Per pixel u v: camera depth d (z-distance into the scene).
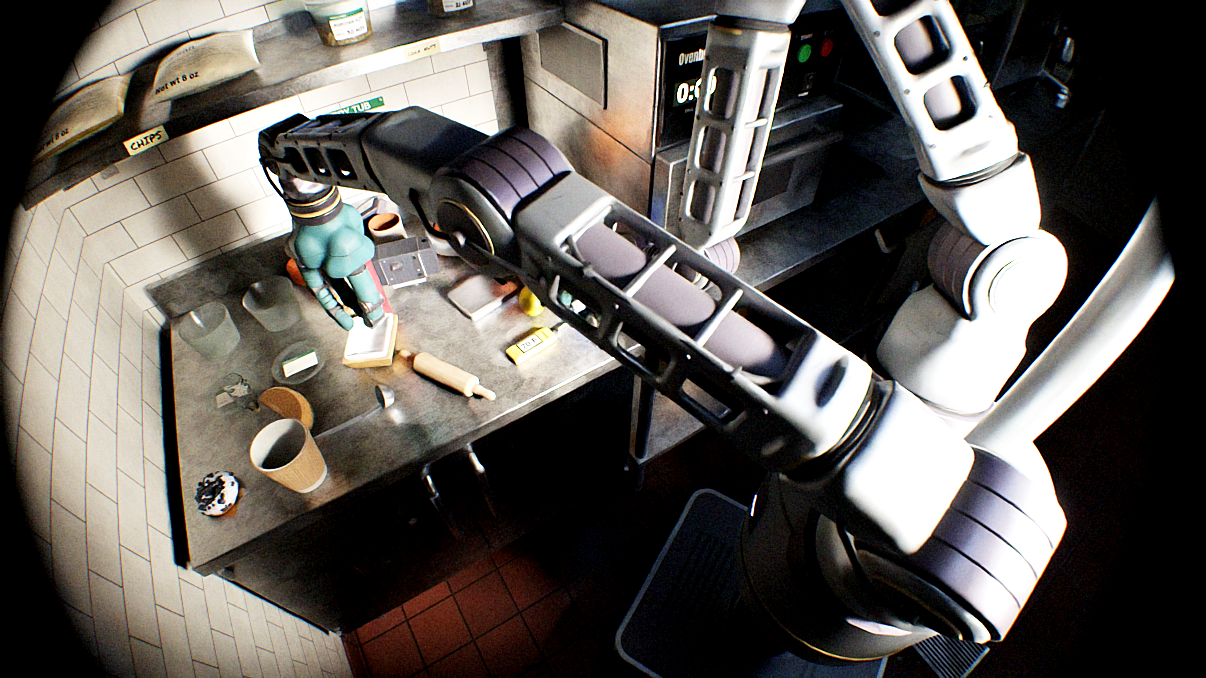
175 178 1.002
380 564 1.141
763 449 0.387
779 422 0.358
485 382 1.014
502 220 0.407
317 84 0.799
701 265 0.421
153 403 1.005
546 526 1.732
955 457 0.346
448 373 0.979
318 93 1.061
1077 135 2.458
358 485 0.877
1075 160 2.448
